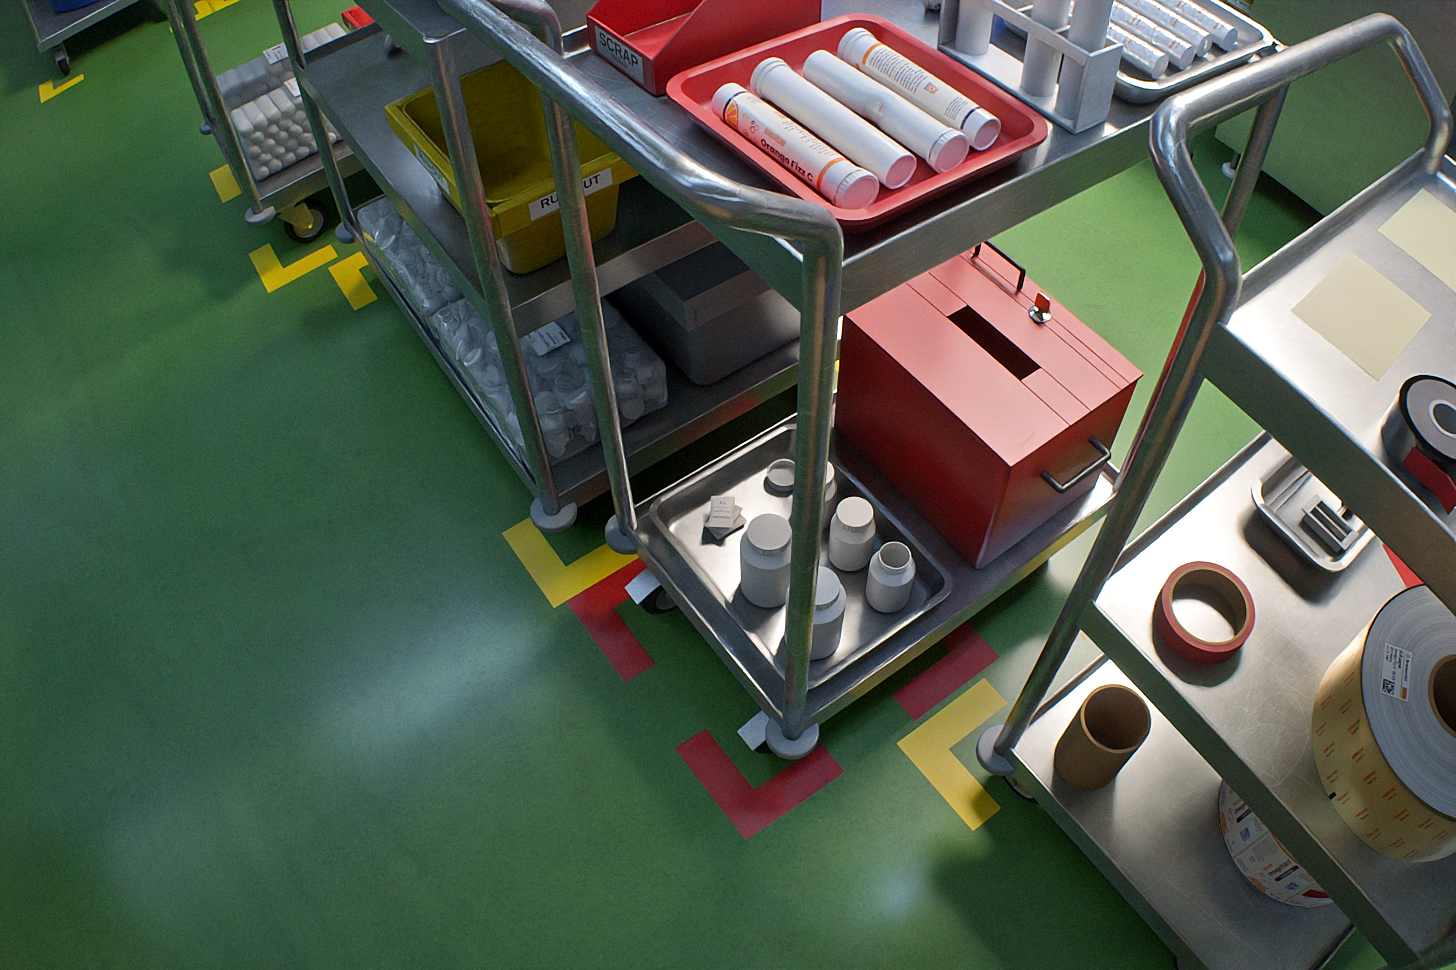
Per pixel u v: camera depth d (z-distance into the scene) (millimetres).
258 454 1685
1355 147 1706
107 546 1578
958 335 1261
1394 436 557
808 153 681
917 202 680
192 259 2005
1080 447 1252
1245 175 935
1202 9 840
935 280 1319
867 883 1261
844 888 1258
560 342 1443
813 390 711
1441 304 647
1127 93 767
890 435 1343
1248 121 1909
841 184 661
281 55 1908
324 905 1240
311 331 1853
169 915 1216
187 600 1516
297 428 1715
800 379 712
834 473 1392
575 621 1491
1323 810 774
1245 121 1916
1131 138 736
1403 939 679
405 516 1603
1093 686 1229
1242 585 881
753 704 1412
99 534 1593
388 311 1874
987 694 1409
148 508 1623
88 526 1604
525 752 1374
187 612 1503
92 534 1593
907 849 1285
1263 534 942
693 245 1211
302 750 1372
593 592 1518
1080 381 1216
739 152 690
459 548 1567
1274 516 918
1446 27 1377
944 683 1421
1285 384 577
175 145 2285
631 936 1226
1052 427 1176
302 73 1449
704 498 1397
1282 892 1024
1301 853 765
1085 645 1447
